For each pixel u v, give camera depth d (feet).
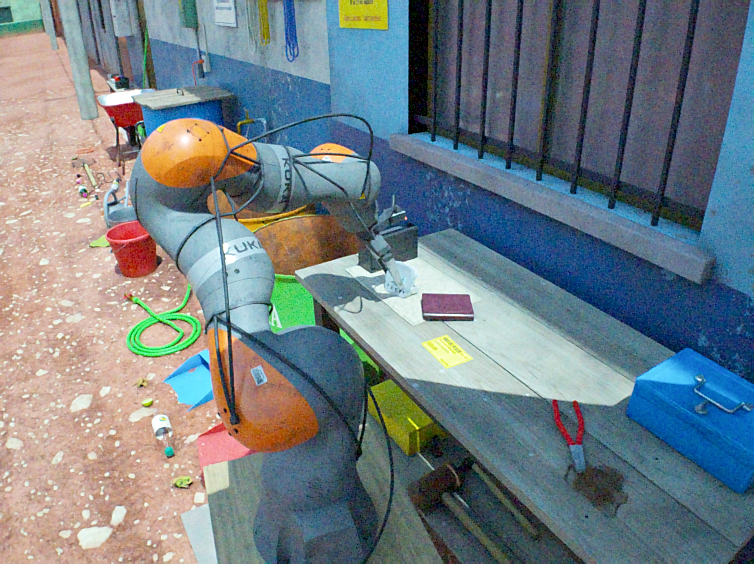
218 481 3.705
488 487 4.963
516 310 4.429
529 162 5.180
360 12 6.449
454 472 4.866
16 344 8.310
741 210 3.273
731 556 2.405
